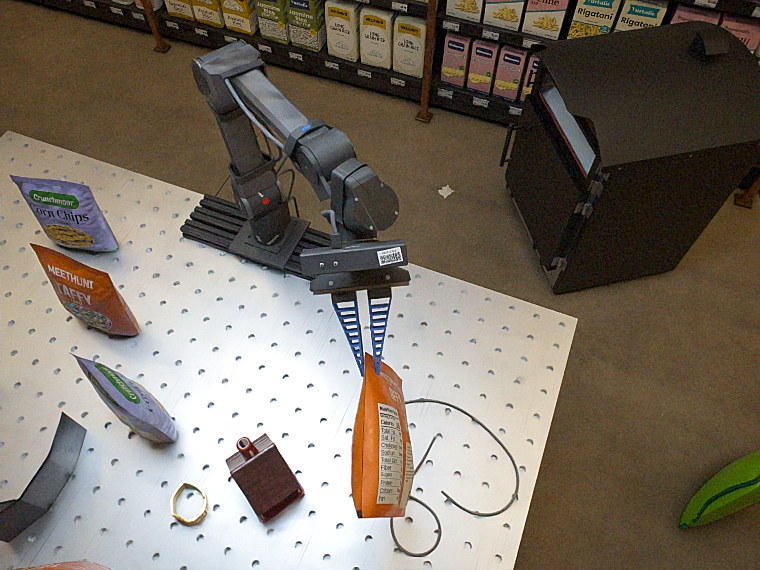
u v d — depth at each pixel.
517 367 1.101
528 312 1.165
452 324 1.150
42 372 1.096
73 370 1.098
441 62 2.494
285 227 1.222
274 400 1.079
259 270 1.218
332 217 0.673
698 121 1.494
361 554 0.929
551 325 1.149
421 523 0.954
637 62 1.541
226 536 0.943
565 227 1.736
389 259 0.676
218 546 0.935
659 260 1.966
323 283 0.737
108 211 1.302
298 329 1.144
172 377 1.090
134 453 1.015
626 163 1.475
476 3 2.069
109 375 0.929
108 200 1.319
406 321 1.154
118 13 2.718
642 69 1.527
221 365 1.103
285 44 2.545
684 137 1.489
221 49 0.857
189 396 1.083
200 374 1.107
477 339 1.133
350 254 0.674
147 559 0.925
